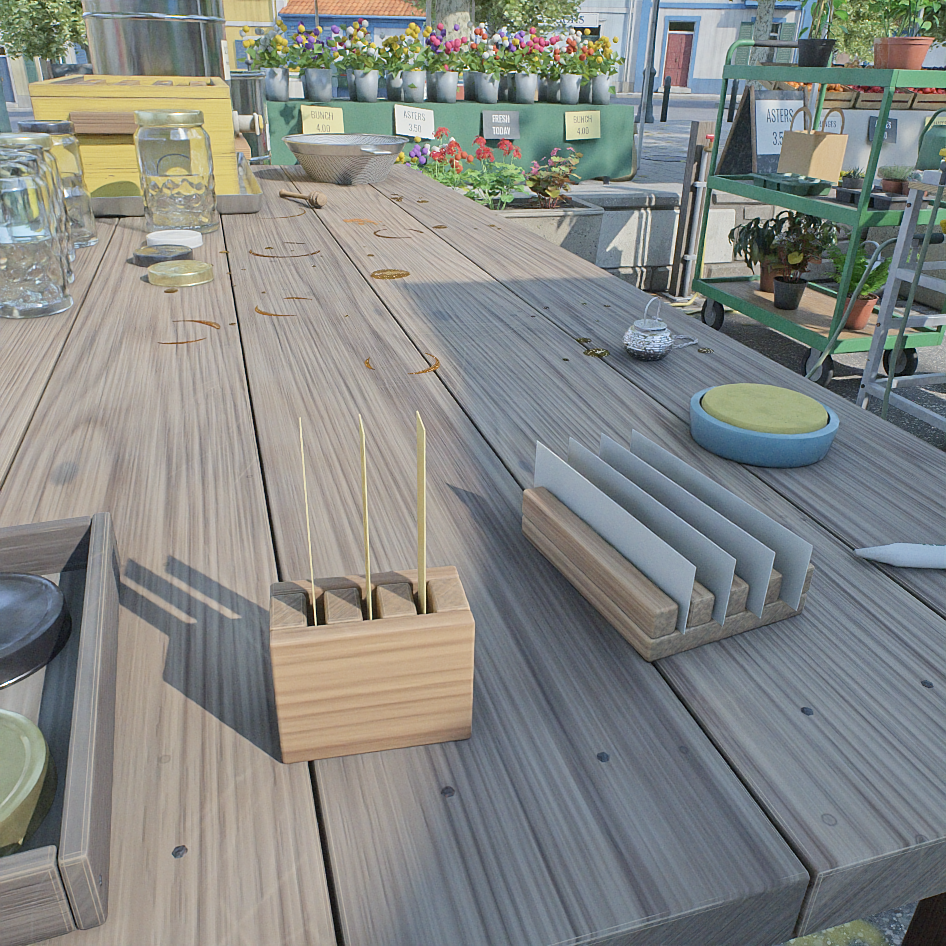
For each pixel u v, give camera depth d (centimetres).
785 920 25.1
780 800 26.9
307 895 23.5
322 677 26.3
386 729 27.9
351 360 64.8
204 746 28.4
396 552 39.8
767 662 33.1
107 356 64.3
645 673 32.4
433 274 91.1
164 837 25.1
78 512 42.5
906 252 251.1
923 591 37.9
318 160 150.0
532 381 61.5
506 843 25.2
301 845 24.9
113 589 33.9
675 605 32.1
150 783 26.9
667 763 28.2
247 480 46.2
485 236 111.4
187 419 53.6
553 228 356.7
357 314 76.3
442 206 133.0
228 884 23.7
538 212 351.1
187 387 58.7
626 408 57.1
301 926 22.6
